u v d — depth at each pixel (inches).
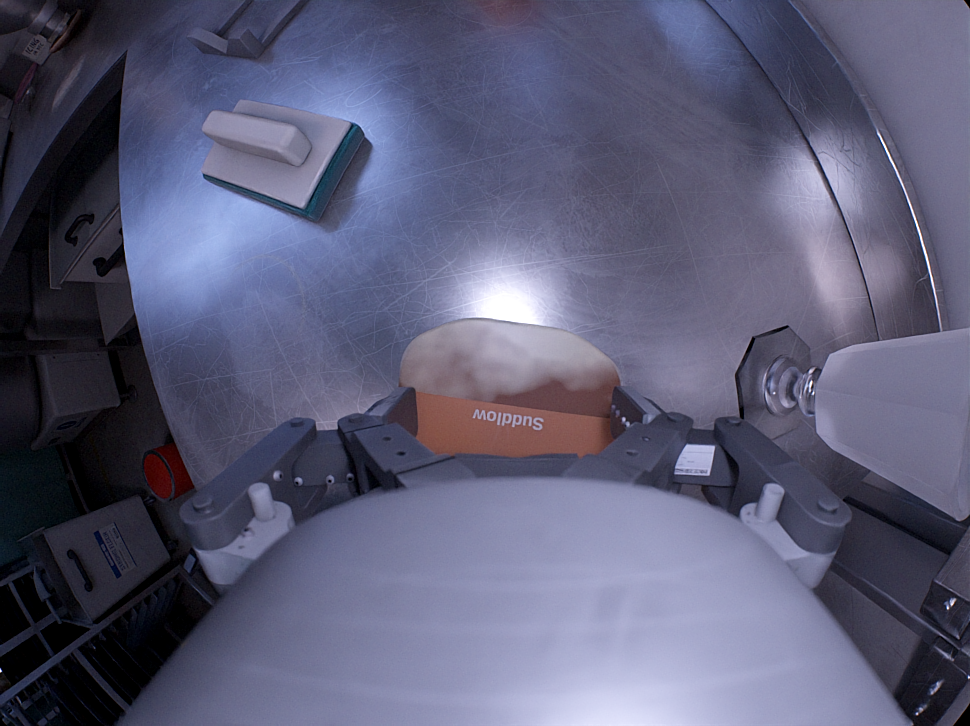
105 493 48.58
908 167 4.24
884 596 5.27
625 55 7.23
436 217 7.70
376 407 4.80
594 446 7.44
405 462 2.77
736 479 3.51
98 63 8.78
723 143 7.24
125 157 8.05
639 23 7.12
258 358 8.06
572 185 7.52
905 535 6.28
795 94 6.34
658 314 7.58
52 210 18.42
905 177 4.30
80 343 31.38
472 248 7.70
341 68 7.59
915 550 5.41
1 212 9.77
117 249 21.15
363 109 7.63
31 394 25.41
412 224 7.73
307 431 3.84
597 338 7.67
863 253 6.75
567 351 7.43
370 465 2.97
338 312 7.90
